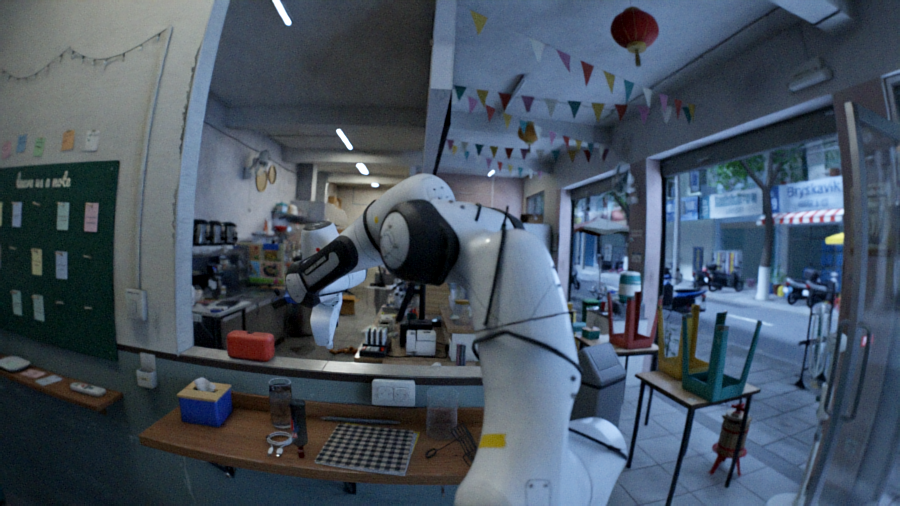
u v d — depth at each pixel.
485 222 0.500
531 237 0.432
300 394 1.080
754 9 1.880
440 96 2.205
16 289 0.939
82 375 0.989
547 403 0.363
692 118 3.007
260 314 4.283
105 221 1.000
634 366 3.919
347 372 1.097
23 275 0.946
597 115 3.353
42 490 0.927
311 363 1.143
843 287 1.637
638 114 4.260
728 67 2.669
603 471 0.373
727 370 4.188
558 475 0.327
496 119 4.824
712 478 1.990
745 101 2.517
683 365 2.015
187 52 1.049
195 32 1.052
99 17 1.002
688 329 2.111
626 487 2.063
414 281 0.468
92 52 1.002
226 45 2.843
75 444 0.971
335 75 3.684
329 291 0.761
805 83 1.829
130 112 1.026
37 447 0.938
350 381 1.096
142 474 1.006
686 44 2.559
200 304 2.744
